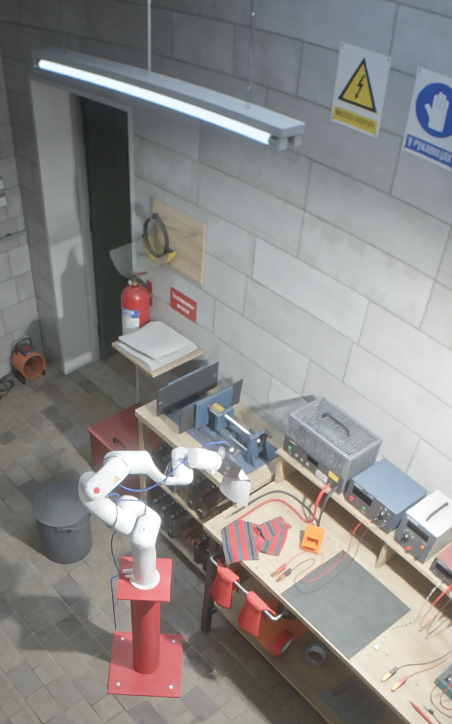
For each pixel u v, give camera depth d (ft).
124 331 11.242
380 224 6.649
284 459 9.285
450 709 7.712
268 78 6.489
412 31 4.871
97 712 10.937
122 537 12.823
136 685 11.128
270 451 9.981
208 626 11.468
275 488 9.606
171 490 11.301
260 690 11.064
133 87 5.798
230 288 9.277
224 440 8.180
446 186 5.728
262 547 8.967
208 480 10.754
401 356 7.526
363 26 5.200
